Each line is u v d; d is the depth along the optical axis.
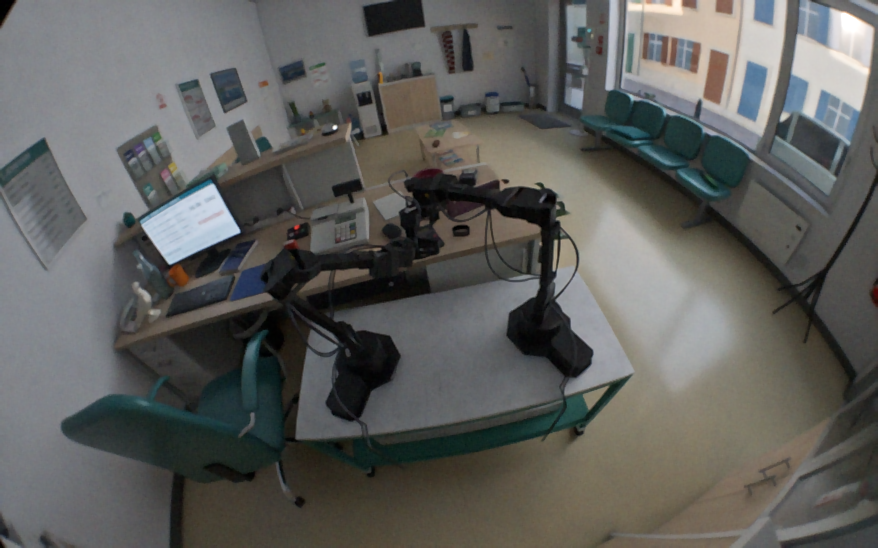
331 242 1.087
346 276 0.990
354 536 0.945
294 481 1.120
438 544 0.917
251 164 1.104
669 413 1.147
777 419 0.896
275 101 3.657
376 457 1.023
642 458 1.034
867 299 0.627
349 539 0.934
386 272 0.695
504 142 3.718
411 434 0.992
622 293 1.722
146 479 0.773
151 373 1.080
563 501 0.983
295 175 1.281
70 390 0.500
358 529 0.969
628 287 1.749
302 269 0.553
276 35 3.156
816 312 1.146
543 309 0.741
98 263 0.823
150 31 0.909
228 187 1.195
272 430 0.883
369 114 4.319
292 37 3.278
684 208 2.332
